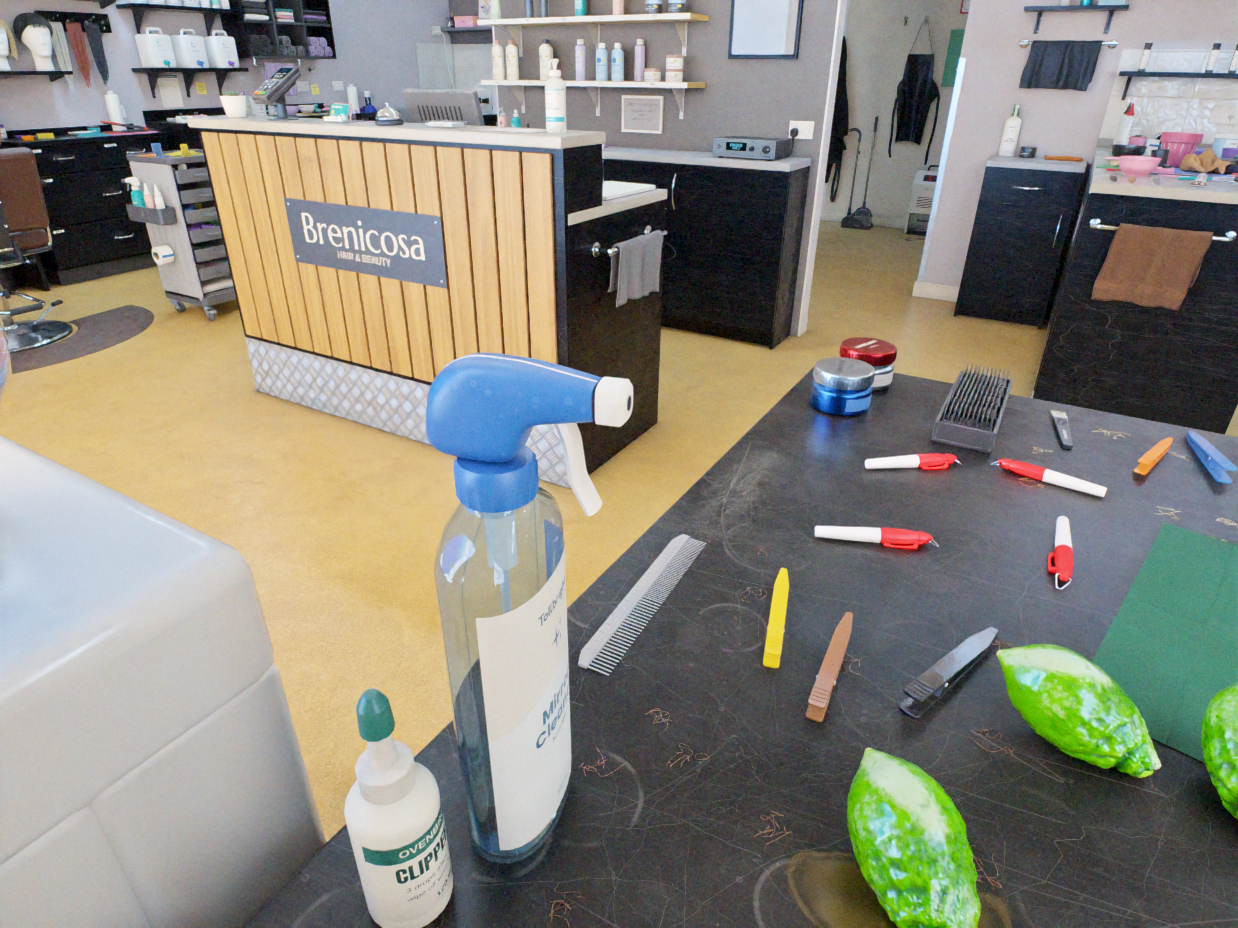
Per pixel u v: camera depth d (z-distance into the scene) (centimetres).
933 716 46.5
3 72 416.7
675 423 287.4
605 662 50.6
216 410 295.4
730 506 68.9
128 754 36.5
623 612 54.8
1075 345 274.5
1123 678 49.3
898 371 339.5
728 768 42.9
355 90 620.2
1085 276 264.2
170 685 37.6
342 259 251.2
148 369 335.4
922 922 32.4
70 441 269.9
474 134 203.0
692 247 362.3
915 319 412.0
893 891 33.3
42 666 32.5
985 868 37.5
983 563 61.1
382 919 34.0
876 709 47.0
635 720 46.1
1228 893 36.2
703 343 372.3
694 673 49.7
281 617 183.9
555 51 388.8
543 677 33.6
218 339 373.2
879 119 631.4
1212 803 40.8
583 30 376.5
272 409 296.6
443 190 218.0
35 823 33.3
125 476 246.9
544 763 35.9
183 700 38.5
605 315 233.6
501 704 32.2
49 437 272.7
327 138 235.1
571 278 212.0
